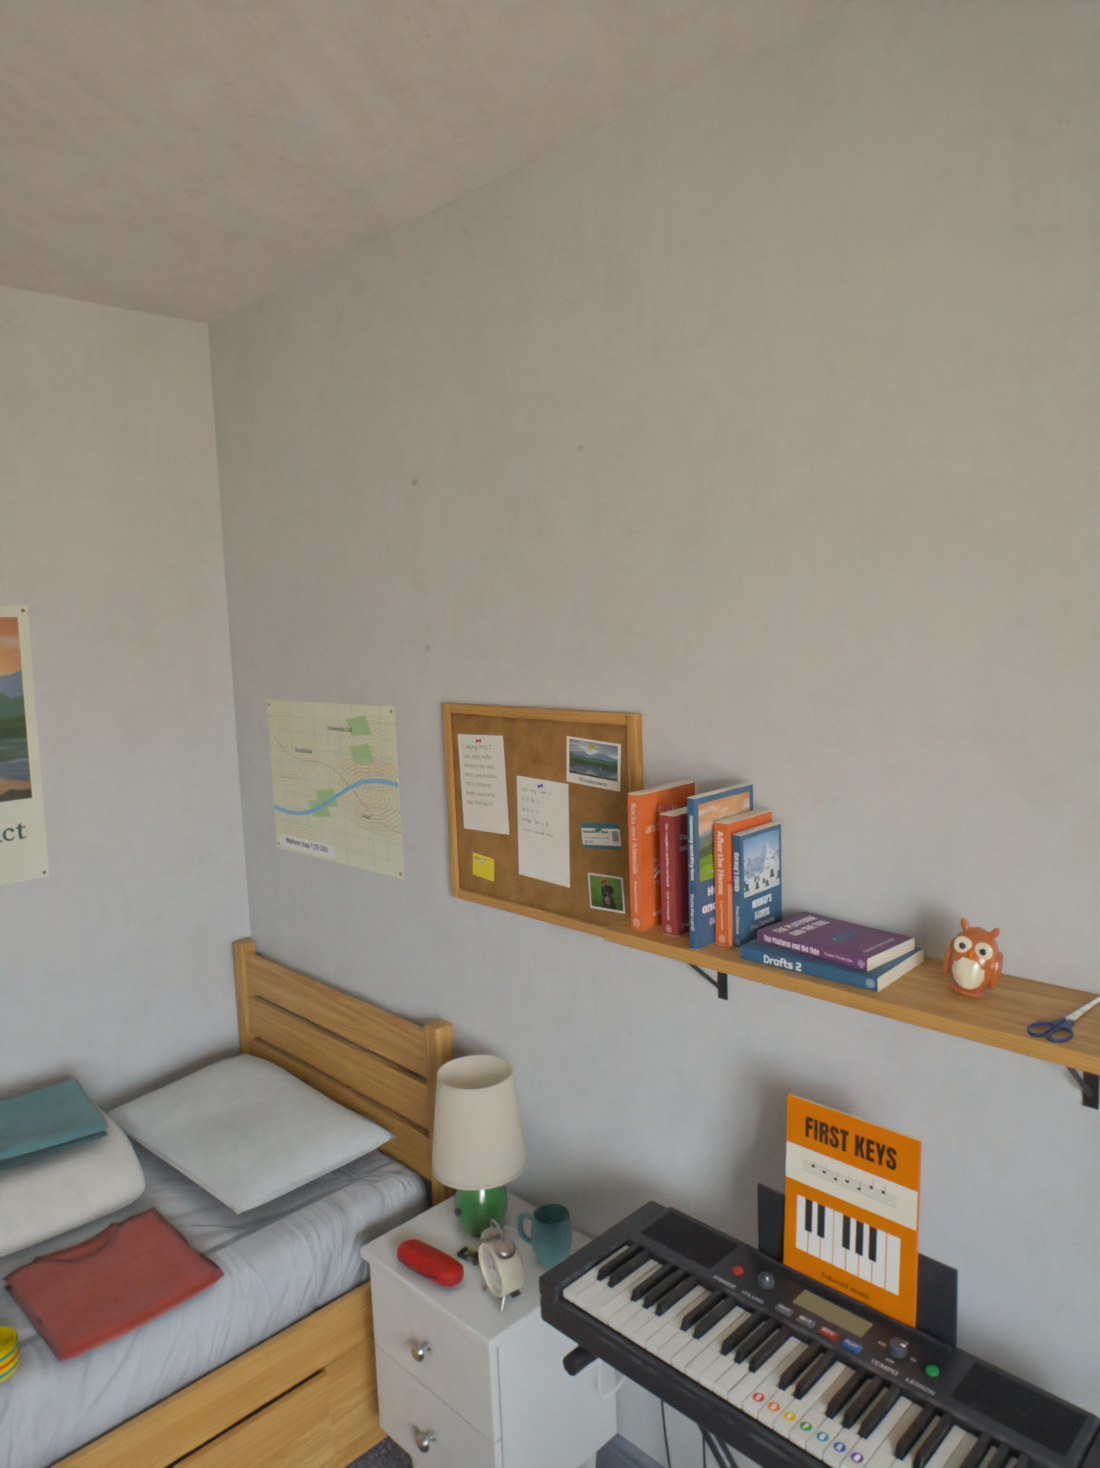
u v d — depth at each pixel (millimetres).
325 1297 2121
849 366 1471
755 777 1663
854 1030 1579
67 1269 1994
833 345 1485
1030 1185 1404
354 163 1857
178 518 2779
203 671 2854
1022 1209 1416
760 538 1609
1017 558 1331
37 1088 2589
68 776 2606
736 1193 1782
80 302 2565
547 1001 2087
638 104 1678
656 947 1591
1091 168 1221
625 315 1756
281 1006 2787
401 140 1774
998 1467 1171
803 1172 1501
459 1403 1860
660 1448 1985
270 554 2694
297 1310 2075
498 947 2182
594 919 1947
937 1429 1226
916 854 1475
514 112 1690
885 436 1443
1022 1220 1417
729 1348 1387
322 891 2682
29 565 2512
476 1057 2138
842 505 1502
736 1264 1550
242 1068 2612
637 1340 1422
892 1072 1539
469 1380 1829
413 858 2372
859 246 1441
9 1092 2541
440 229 2077
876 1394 1300
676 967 1827
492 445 2032
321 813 2641
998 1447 1210
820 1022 1622
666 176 1665
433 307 2117
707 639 1703
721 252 1605
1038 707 1332
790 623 1586
